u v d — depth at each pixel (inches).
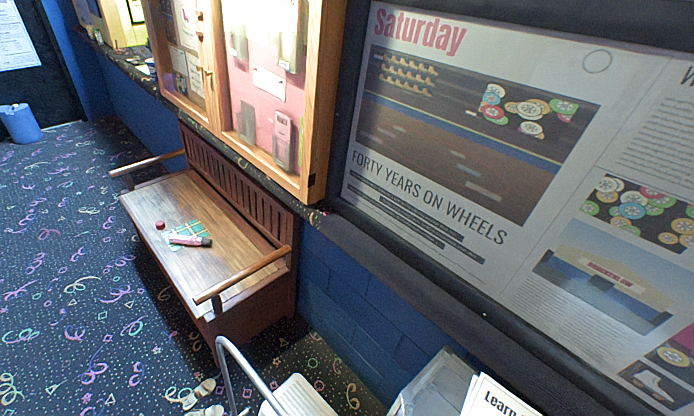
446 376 35.86
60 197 114.09
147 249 95.72
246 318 67.07
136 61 98.03
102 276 88.00
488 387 29.71
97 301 82.01
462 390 34.73
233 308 61.14
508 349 31.23
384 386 61.36
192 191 87.99
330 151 42.23
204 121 64.85
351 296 58.32
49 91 147.87
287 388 59.03
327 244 57.94
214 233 75.69
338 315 64.77
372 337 58.09
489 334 32.40
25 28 132.37
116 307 80.75
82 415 62.58
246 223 78.33
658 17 17.34
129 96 130.54
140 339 74.44
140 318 78.51
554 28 21.03
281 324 77.71
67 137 147.63
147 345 73.38
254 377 35.44
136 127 142.16
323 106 38.59
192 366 69.92
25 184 119.74
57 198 113.64
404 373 54.60
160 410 63.39
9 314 78.94
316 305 70.76
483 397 29.16
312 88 36.77
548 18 20.91
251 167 56.21
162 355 71.67
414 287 36.80
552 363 29.52
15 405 63.78
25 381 67.21
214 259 69.62
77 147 140.84
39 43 137.36
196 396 65.00
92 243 97.33
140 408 63.62
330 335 71.03
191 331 76.08
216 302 56.97
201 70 57.09
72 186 119.12
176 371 69.08
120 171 83.22
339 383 67.59
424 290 36.36
